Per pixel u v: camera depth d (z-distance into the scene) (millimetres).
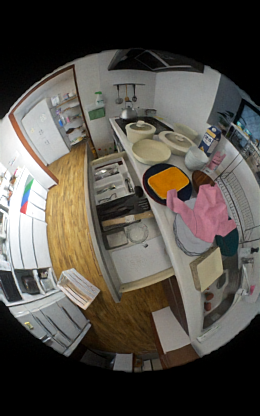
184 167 454
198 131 462
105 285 921
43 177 1080
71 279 716
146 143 488
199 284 206
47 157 1461
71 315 413
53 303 338
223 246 252
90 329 461
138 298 860
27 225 654
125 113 579
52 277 769
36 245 737
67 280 853
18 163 412
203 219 315
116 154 633
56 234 1122
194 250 278
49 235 1106
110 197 586
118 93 435
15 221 411
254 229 215
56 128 949
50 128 829
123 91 425
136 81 271
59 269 931
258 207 176
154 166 410
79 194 1351
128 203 532
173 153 474
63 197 1339
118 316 716
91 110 578
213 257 249
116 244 500
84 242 1110
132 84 321
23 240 497
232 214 357
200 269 236
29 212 770
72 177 1482
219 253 241
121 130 605
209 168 398
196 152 377
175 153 461
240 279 197
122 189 591
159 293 882
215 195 299
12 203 375
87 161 550
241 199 332
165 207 372
